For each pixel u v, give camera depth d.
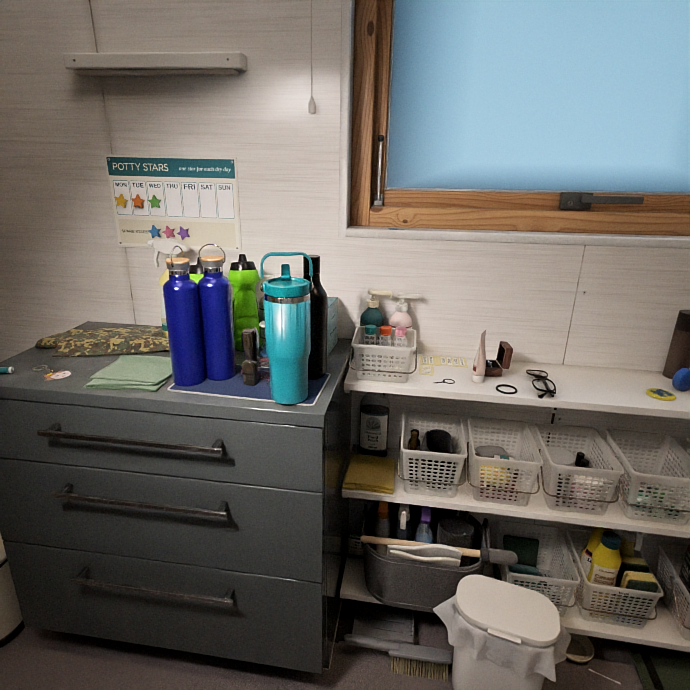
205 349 1.060
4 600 1.339
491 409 1.359
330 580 1.221
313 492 1.018
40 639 1.380
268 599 1.135
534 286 1.230
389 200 1.337
